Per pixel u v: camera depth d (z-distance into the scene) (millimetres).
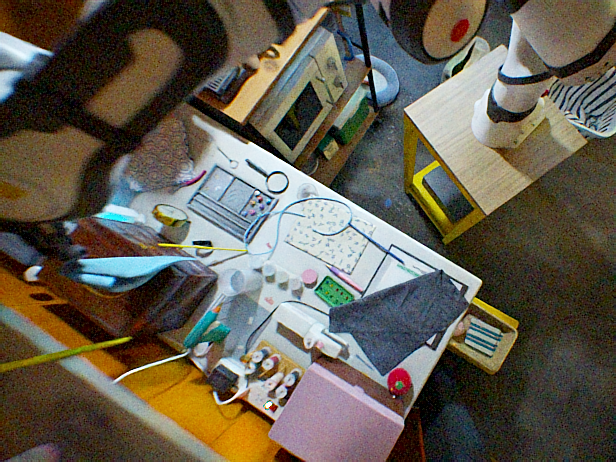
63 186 204
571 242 1471
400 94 1588
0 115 168
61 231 332
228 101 713
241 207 730
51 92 169
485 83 774
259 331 690
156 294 551
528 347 1397
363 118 1408
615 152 1541
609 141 1550
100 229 569
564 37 375
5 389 288
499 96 596
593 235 1476
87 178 209
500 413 1354
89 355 554
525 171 738
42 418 285
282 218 732
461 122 758
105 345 332
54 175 197
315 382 557
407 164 1094
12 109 168
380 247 721
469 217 850
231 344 685
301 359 683
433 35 242
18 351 294
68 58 164
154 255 589
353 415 549
